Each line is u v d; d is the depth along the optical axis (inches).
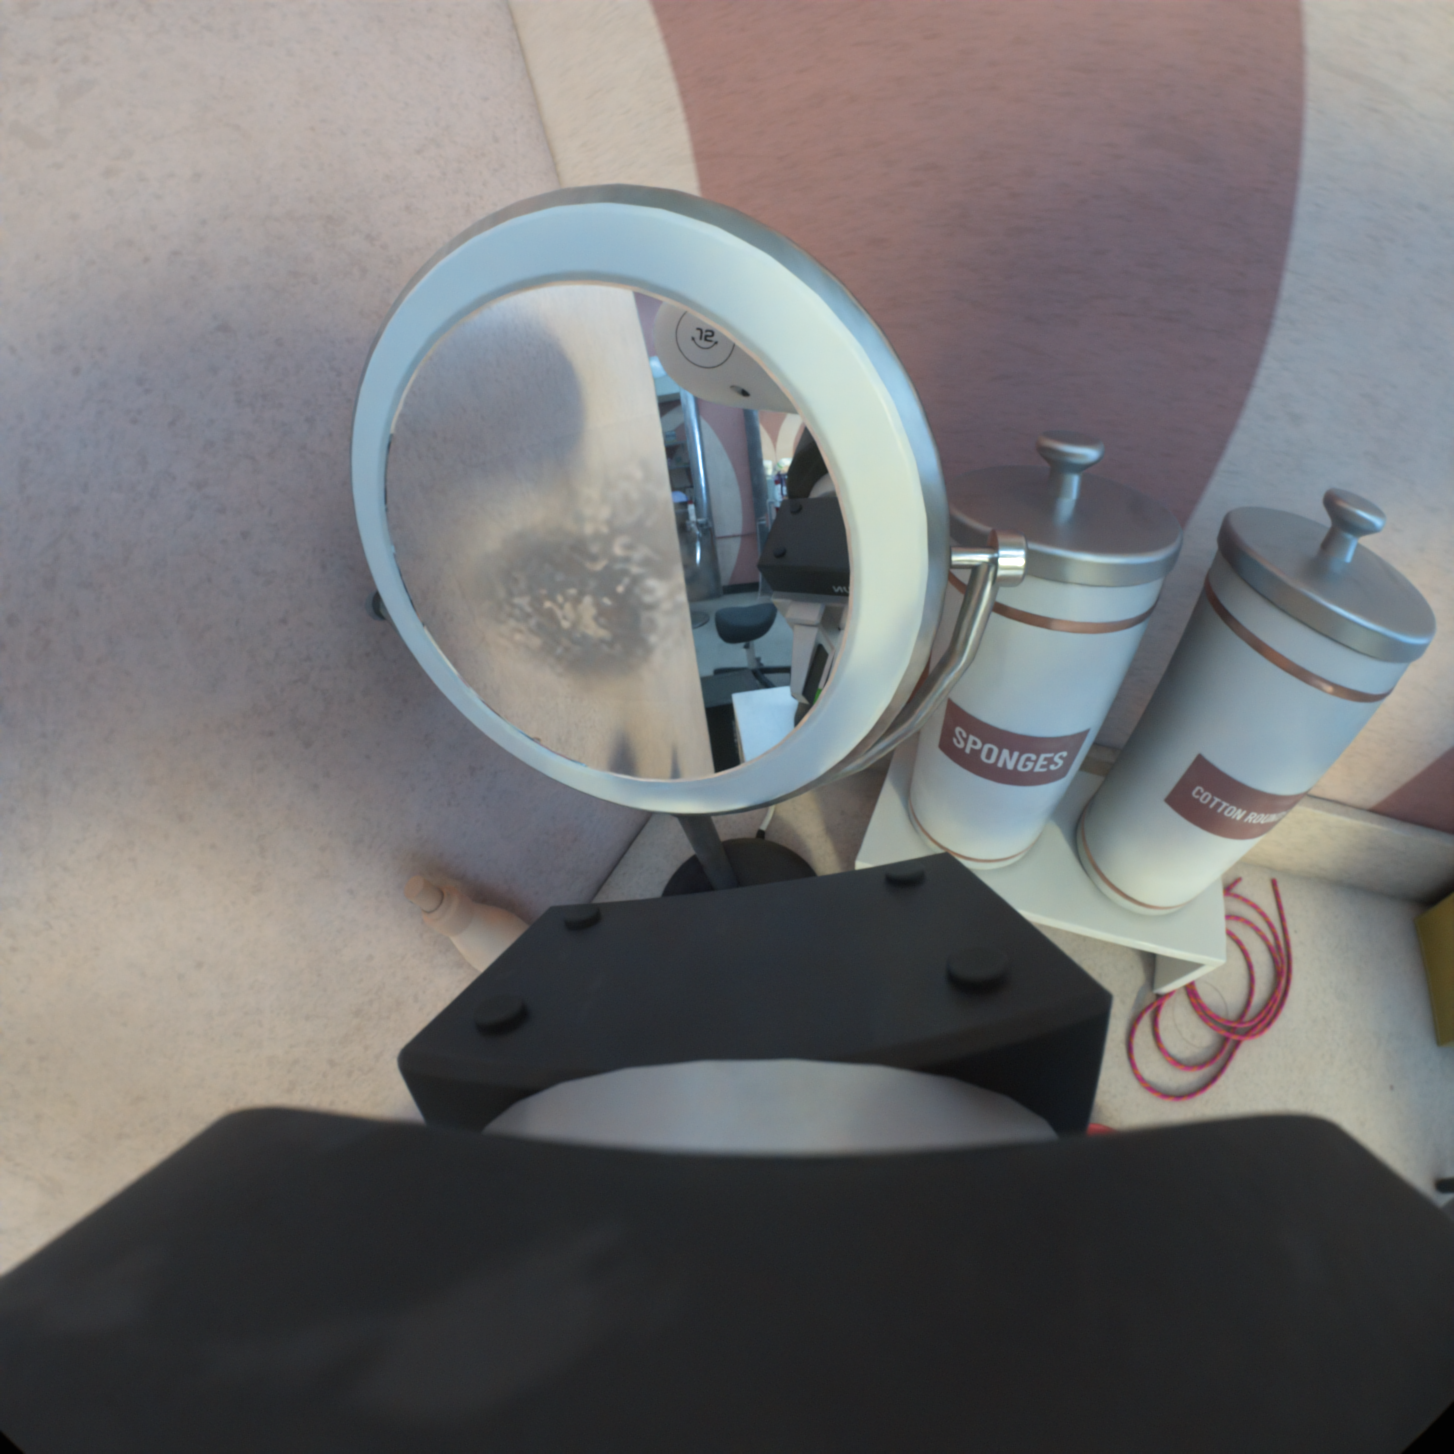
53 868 2.98
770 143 5.73
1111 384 6.16
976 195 5.06
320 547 6.47
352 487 5.33
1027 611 5.60
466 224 6.38
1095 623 5.17
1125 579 4.58
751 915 2.41
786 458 3.83
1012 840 9.08
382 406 4.37
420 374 4.11
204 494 4.55
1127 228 4.11
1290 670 3.79
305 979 7.03
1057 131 3.52
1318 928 7.29
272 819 6.45
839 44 3.74
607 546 4.90
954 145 4.53
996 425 7.98
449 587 5.98
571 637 5.84
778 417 3.63
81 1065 2.68
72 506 2.83
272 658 6.14
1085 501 5.36
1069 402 6.86
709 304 3.11
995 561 3.99
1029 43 2.52
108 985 3.52
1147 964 9.30
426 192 5.40
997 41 2.72
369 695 7.88
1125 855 7.82
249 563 5.47
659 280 3.06
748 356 3.37
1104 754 11.17
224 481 4.77
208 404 4.14
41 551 2.57
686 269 2.96
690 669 5.62
